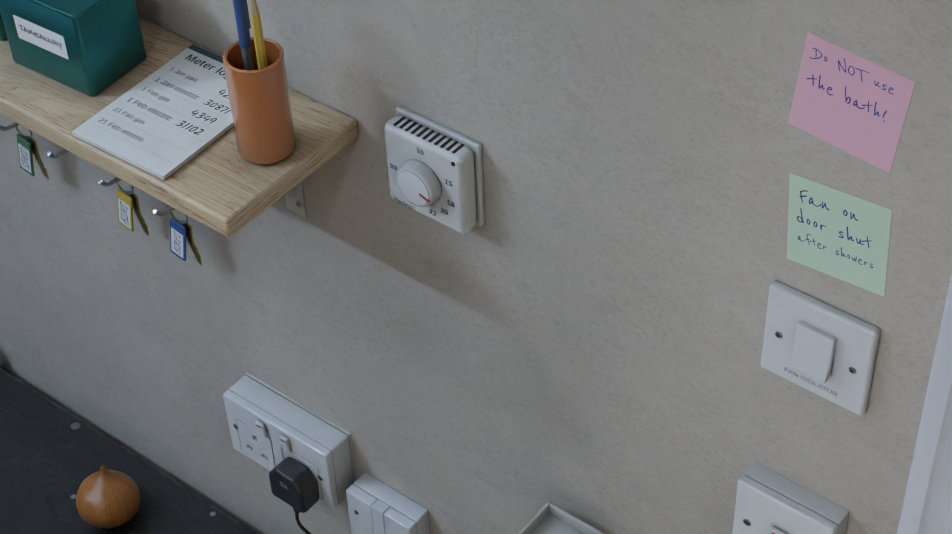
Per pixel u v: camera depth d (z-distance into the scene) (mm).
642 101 1219
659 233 1288
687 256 1283
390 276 1554
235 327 1796
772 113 1147
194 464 2060
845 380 1238
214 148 1424
